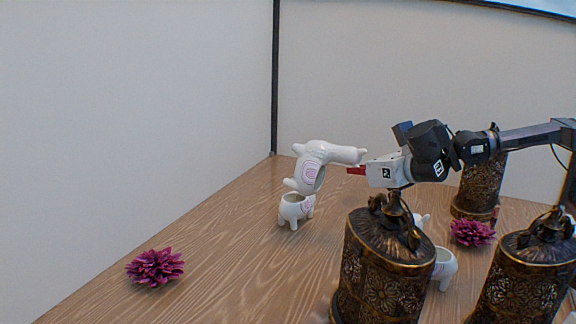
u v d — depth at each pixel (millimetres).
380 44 1259
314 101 1437
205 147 1128
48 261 647
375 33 1253
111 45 717
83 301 696
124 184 835
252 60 1292
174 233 981
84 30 641
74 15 609
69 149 669
